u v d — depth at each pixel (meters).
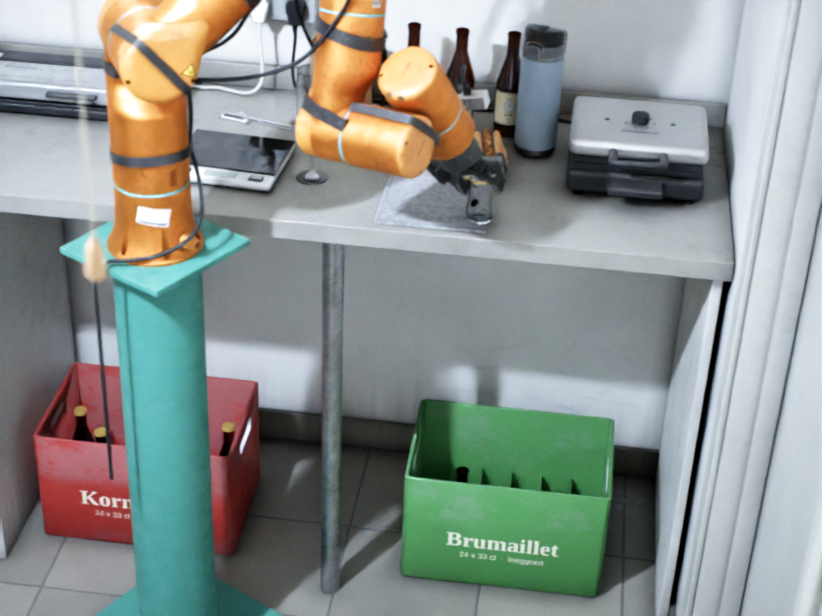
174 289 2.592
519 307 3.453
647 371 3.498
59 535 3.395
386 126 2.414
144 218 2.523
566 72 3.145
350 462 3.654
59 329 3.531
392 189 2.867
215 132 3.004
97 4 3.200
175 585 2.931
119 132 2.456
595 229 2.777
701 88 3.125
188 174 2.540
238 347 3.610
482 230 2.750
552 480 3.488
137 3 2.380
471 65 3.164
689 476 2.982
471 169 2.641
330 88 2.445
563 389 3.554
